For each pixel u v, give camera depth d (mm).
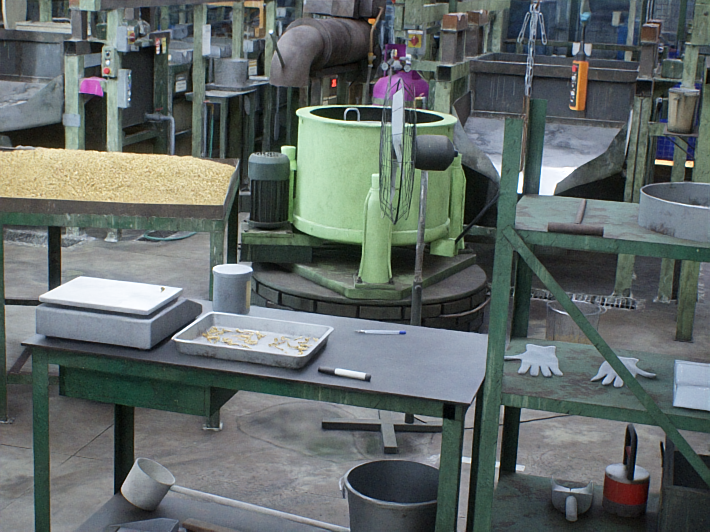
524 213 2889
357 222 5884
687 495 2766
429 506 3140
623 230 2751
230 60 9663
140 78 8845
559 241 2699
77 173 4968
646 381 2929
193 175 5097
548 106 7593
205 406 3110
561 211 2934
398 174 5836
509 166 2686
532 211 2917
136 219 4649
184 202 4754
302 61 6244
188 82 9712
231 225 5782
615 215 2917
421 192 4718
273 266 6271
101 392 3181
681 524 2786
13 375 4789
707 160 6101
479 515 2887
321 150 5897
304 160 6019
